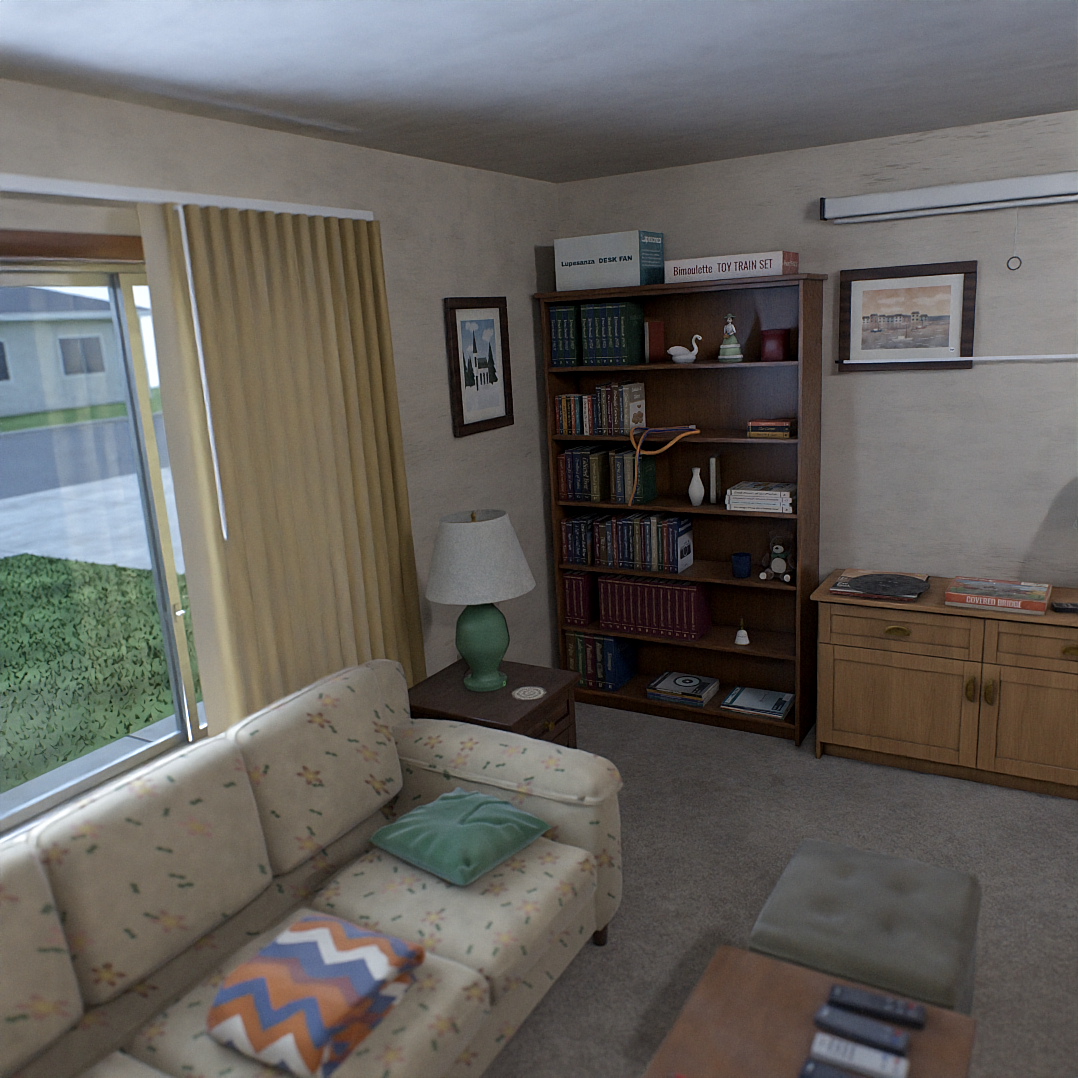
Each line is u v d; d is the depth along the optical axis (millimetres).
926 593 3614
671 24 2010
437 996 2040
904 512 3845
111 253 2382
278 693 2782
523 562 3139
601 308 4024
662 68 2369
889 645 3587
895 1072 1694
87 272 2486
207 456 2498
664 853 3259
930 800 3499
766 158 3800
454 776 2823
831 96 2805
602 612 4372
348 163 3111
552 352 4193
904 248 3619
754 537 4176
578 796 2593
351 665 3062
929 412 3709
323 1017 1848
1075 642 3263
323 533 2906
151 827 2125
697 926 2862
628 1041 2426
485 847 2445
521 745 2736
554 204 4285
